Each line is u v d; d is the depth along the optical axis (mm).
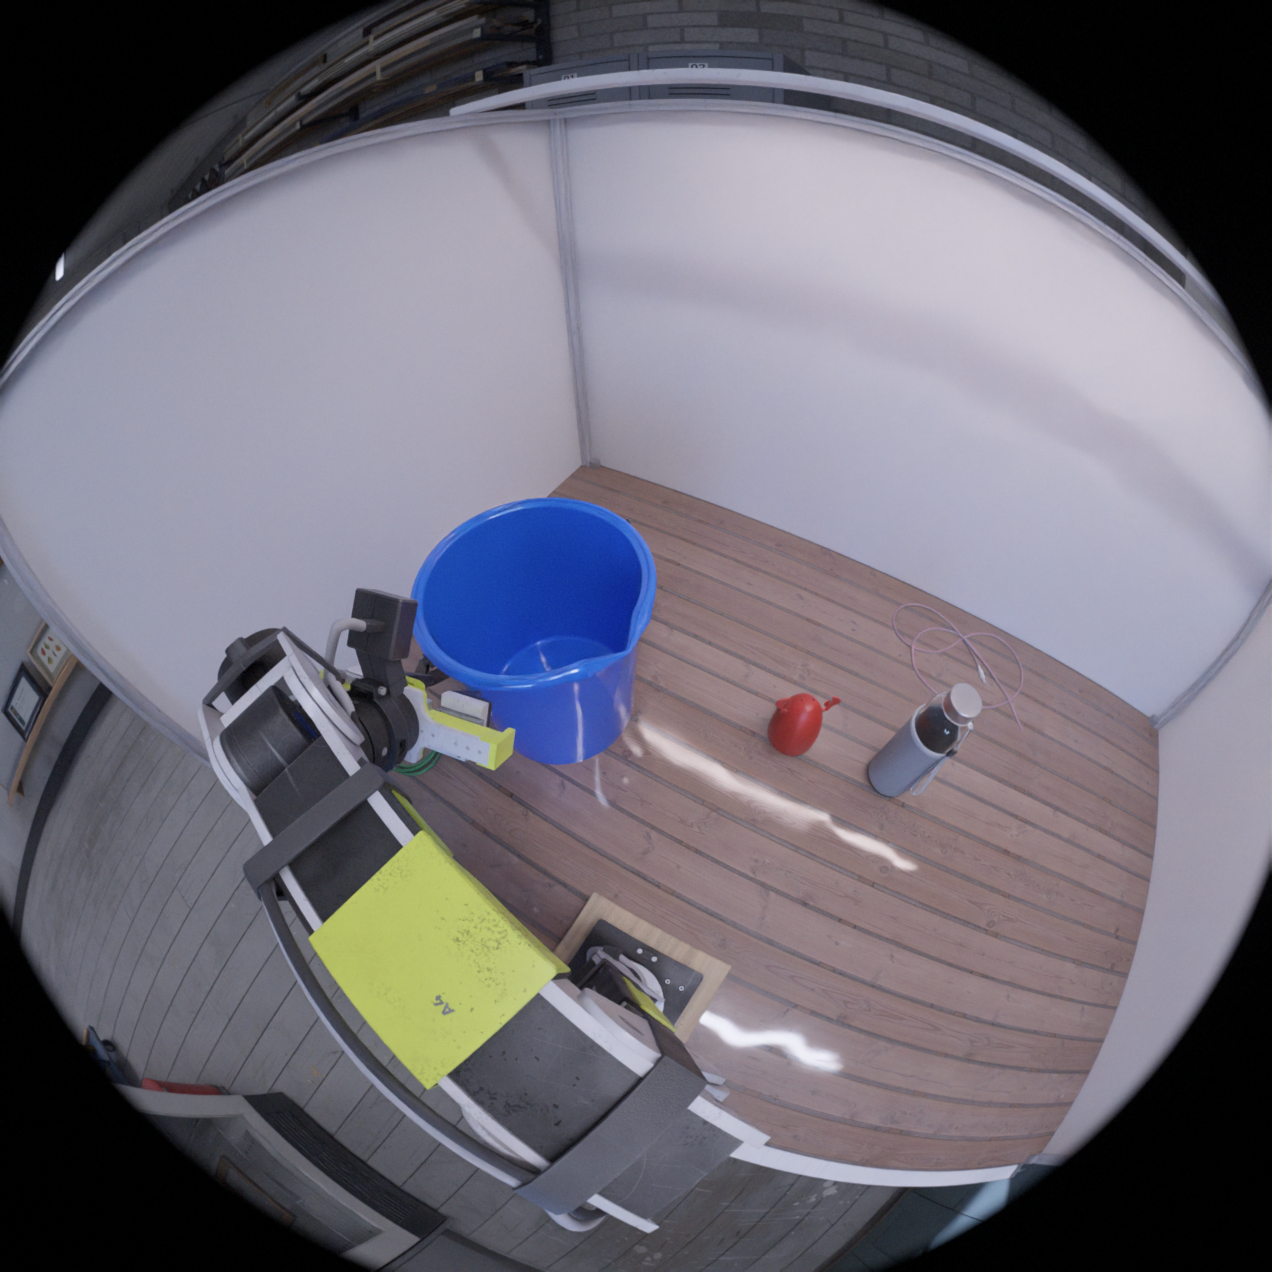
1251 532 279
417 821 187
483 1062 125
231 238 273
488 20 479
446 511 789
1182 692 556
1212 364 205
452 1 361
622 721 684
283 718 201
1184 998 169
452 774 682
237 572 490
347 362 501
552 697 512
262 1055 923
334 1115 844
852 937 531
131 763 1525
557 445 978
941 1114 347
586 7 522
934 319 510
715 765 682
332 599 649
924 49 306
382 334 522
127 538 335
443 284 557
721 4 426
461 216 507
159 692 427
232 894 1265
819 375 679
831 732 702
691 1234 640
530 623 765
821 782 659
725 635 809
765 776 669
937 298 485
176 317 274
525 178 544
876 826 615
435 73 839
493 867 605
